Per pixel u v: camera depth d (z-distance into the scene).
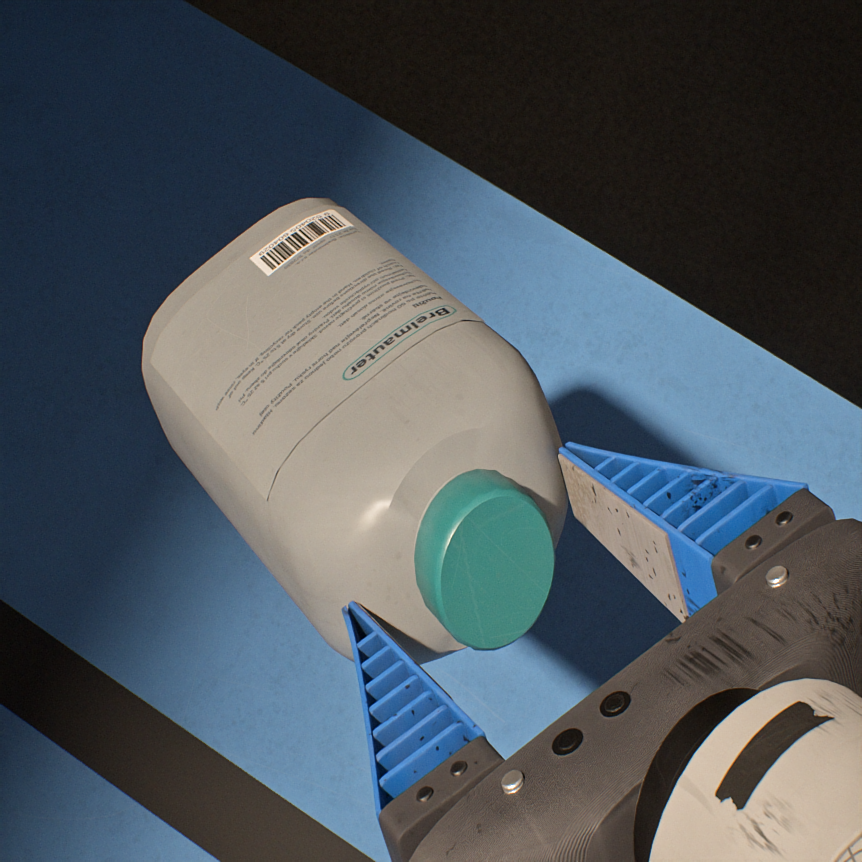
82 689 1.057
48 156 1.181
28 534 1.090
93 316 1.141
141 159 1.180
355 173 1.177
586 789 0.625
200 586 1.080
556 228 1.163
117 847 1.025
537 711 1.054
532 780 0.635
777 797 0.570
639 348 1.134
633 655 1.066
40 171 1.177
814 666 0.639
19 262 1.154
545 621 1.073
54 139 1.185
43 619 1.072
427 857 0.635
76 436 1.112
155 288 1.147
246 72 1.203
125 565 1.084
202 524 1.093
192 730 1.049
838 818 0.559
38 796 1.035
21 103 1.195
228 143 1.184
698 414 1.119
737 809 0.574
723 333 1.138
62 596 1.077
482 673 1.062
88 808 1.033
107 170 1.177
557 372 1.129
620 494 0.728
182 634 1.069
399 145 1.184
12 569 1.082
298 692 1.058
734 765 0.583
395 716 0.688
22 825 1.029
